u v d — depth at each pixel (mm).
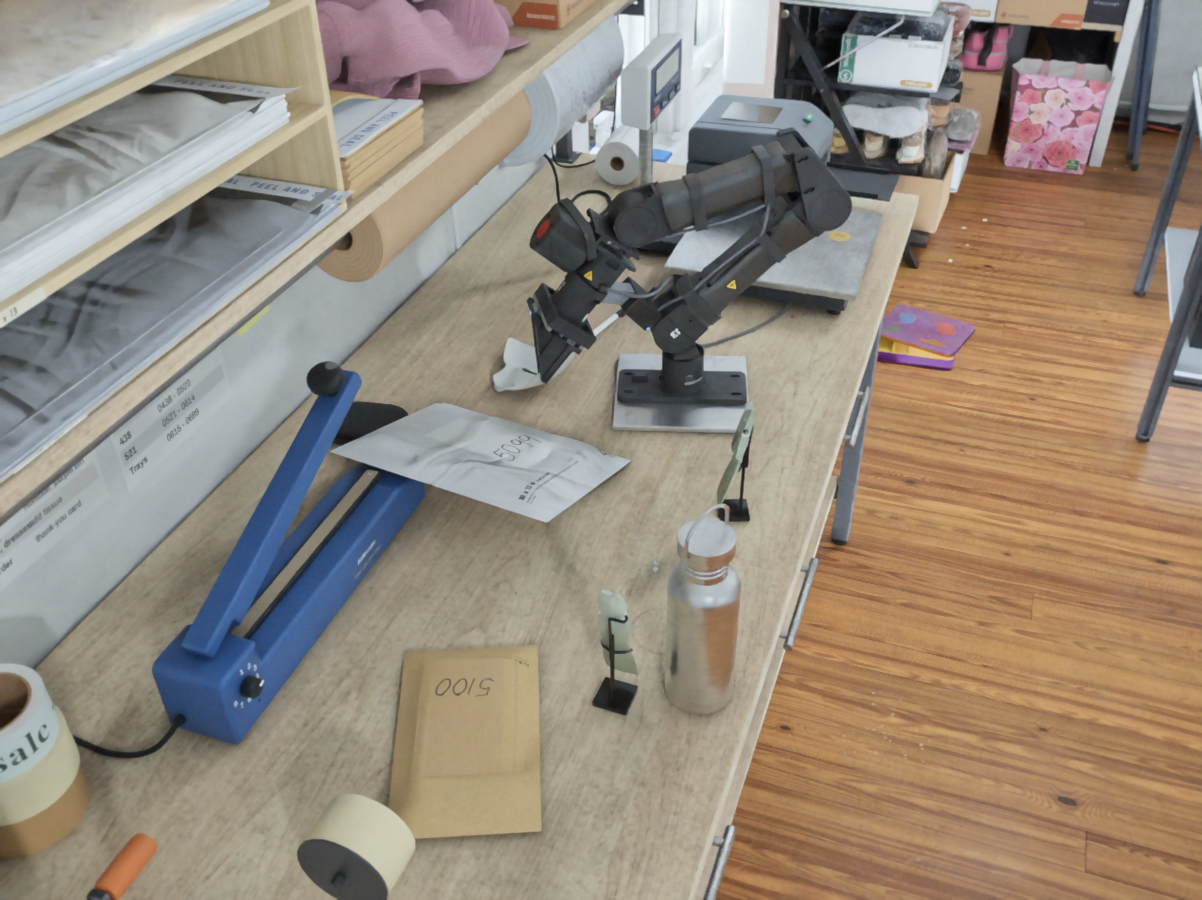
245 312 938
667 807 1094
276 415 1641
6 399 753
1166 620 2510
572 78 1720
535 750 1137
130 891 1028
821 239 1954
